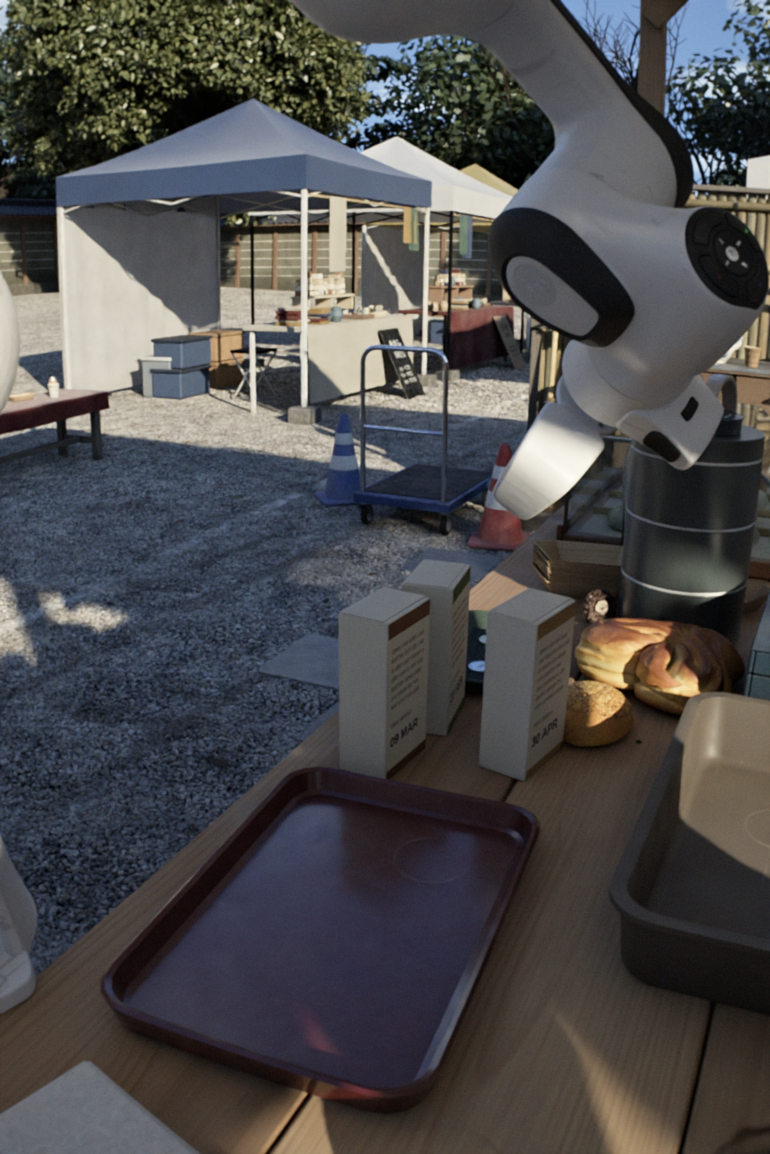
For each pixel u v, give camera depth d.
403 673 0.662
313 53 19.834
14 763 2.294
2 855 0.480
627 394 0.644
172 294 9.268
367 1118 0.388
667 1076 0.407
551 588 1.043
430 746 0.722
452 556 3.992
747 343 4.126
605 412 0.674
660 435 0.670
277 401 8.225
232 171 6.771
